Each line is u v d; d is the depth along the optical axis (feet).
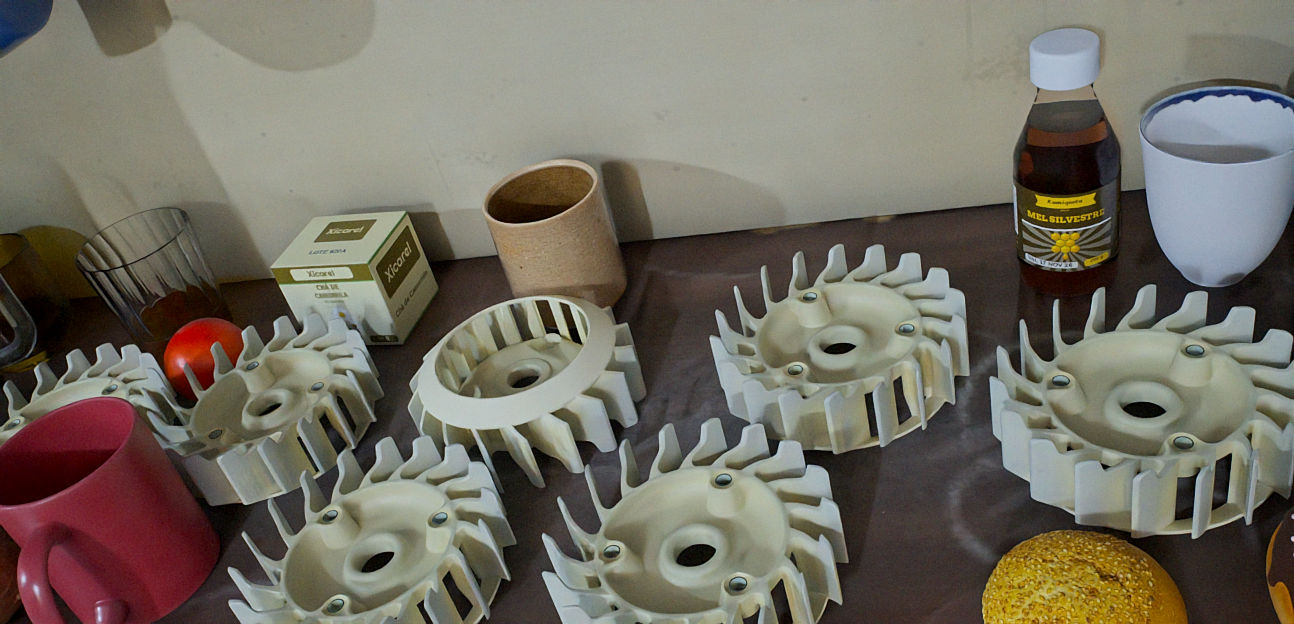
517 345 2.176
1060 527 1.632
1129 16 2.045
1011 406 1.673
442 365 2.118
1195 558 1.537
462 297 2.537
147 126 2.587
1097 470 1.510
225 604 1.911
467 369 2.188
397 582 1.733
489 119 2.416
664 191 2.452
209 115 2.538
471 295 2.535
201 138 2.582
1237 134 1.952
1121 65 2.103
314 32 2.359
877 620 1.577
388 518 1.858
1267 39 2.027
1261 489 1.571
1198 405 1.642
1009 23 2.091
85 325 2.854
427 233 2.639
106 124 2.604
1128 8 2.036
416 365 2.360
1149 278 2.034
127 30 2.436
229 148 2.585
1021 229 2.022
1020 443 1.635
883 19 2.128
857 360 1.890
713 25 2.195
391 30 2.325
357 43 2.357
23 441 1.915
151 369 2.270
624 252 2.531
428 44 2.330
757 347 1.926
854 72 2.204
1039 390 1.682
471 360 2.178
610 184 2.465
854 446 1.813
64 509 1.749
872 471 1.809
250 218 2.704
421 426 1.983
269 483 2.065
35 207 2.803
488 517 1.782
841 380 1.871
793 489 1.650
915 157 2.296
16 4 1.993
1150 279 2.031
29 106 2.611
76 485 1.744
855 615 1.592
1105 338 1.747
